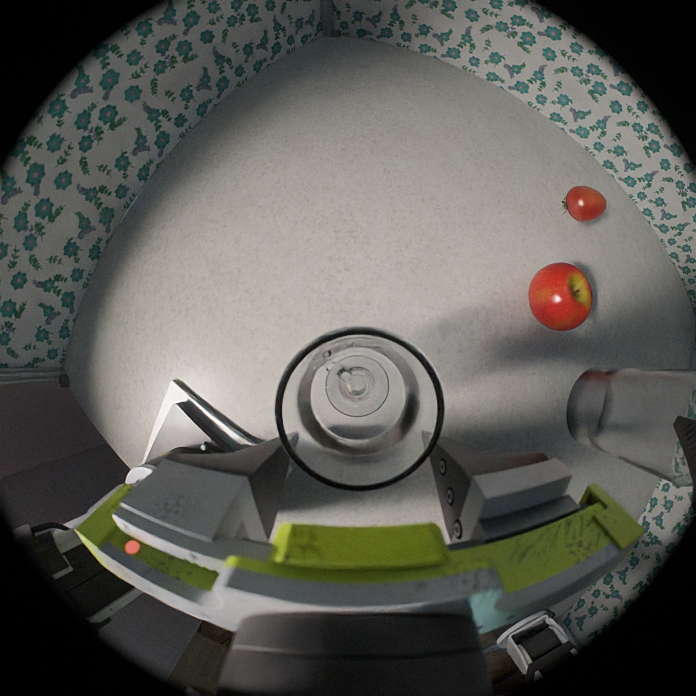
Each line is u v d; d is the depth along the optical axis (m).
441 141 0.267
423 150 0.267
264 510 0.080
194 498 0.057
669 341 0.239
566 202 0.247
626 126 0.141
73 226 0.194
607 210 0.257
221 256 0.266
